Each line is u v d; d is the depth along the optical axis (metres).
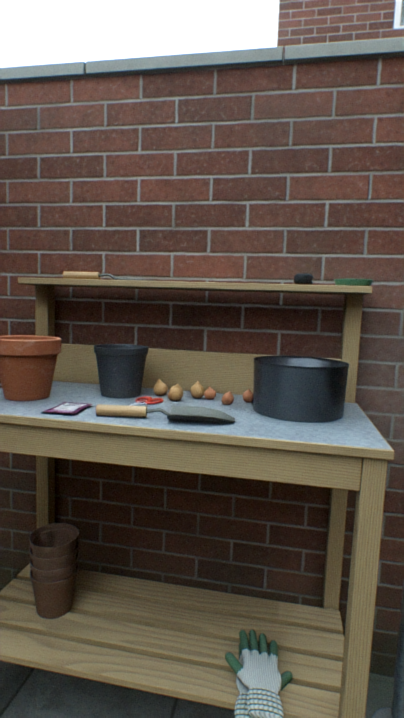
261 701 0.900
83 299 1.402
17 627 1.143
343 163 1.211
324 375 0.958
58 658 1.040
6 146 1.399
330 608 1.281
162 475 1.412
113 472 1.445
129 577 1.363
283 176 1.245
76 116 1.344
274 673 0.974
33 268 1.424
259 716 0.878
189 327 1.344
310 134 1.219
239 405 1.123
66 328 1.424
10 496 1.531
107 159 1.339
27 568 1.390
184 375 1.299
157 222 1.329
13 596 1.254
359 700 0.863
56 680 1.279
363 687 0.858
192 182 1.296
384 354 1.242
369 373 1.255
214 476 1.378
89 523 1.482
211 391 1.173
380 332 1.238
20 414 0.947
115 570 1.481
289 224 1.255
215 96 1.258
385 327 1.234
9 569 1.564
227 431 0.875
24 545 1.541
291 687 0.984
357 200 1.214
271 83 1.225
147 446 0.898
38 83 1.356
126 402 1.108
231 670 1.037
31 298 1.437
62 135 1.359
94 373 1.354
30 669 1.314
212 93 1.259
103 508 1.466
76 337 1.420
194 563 1.422
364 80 1.179
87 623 1.158
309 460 0.836
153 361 1.313
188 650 1.080
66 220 1.385
